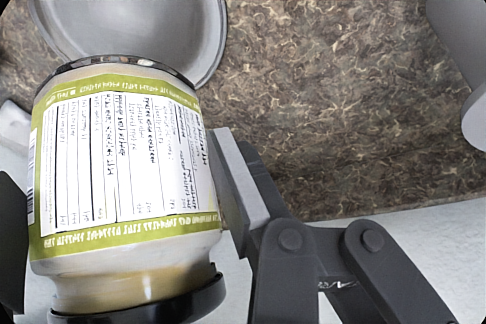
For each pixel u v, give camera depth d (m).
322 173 0.474
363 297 0.063
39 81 0.374
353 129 0.378
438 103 0.312
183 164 0.082
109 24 0.281
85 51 0.317
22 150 0.524
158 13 0.265
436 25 0.194
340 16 0.245
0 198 0.058
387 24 0.242
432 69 0.273
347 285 0.059
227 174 0.065
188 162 0.085
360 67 0.290
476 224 0.300
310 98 0.340
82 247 0.061
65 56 0.315
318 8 0.242
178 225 0.072
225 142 0.074
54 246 0.060
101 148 0.069
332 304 0.065
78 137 0.070
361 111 0.346
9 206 0.062
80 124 0.071
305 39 0.272
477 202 0.313
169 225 0.071
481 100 0.123
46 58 0.333
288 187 0.502
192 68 0.323
